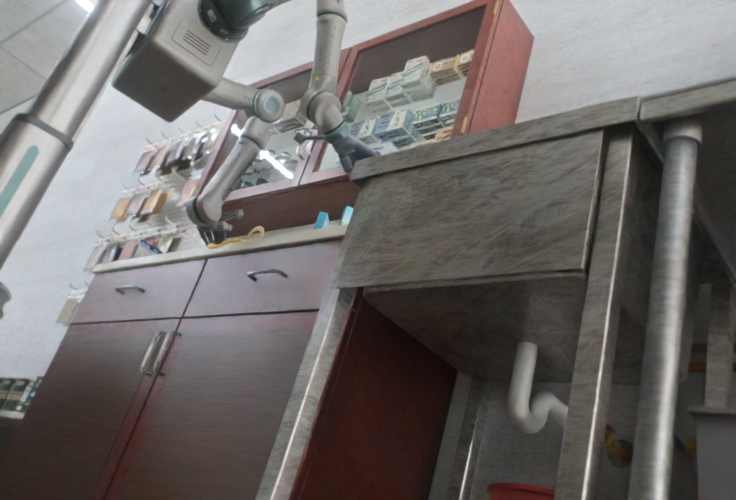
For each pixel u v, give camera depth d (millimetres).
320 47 1678
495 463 1556
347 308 1257
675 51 1866
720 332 1306
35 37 5060
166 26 1492
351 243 1269
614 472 1389
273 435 1421
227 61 1571
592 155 1034
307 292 1601
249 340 1634
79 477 1761
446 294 1170
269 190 2327
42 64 5340
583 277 1000
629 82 1907
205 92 1572
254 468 1405
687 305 1232
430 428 1639
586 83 2005
